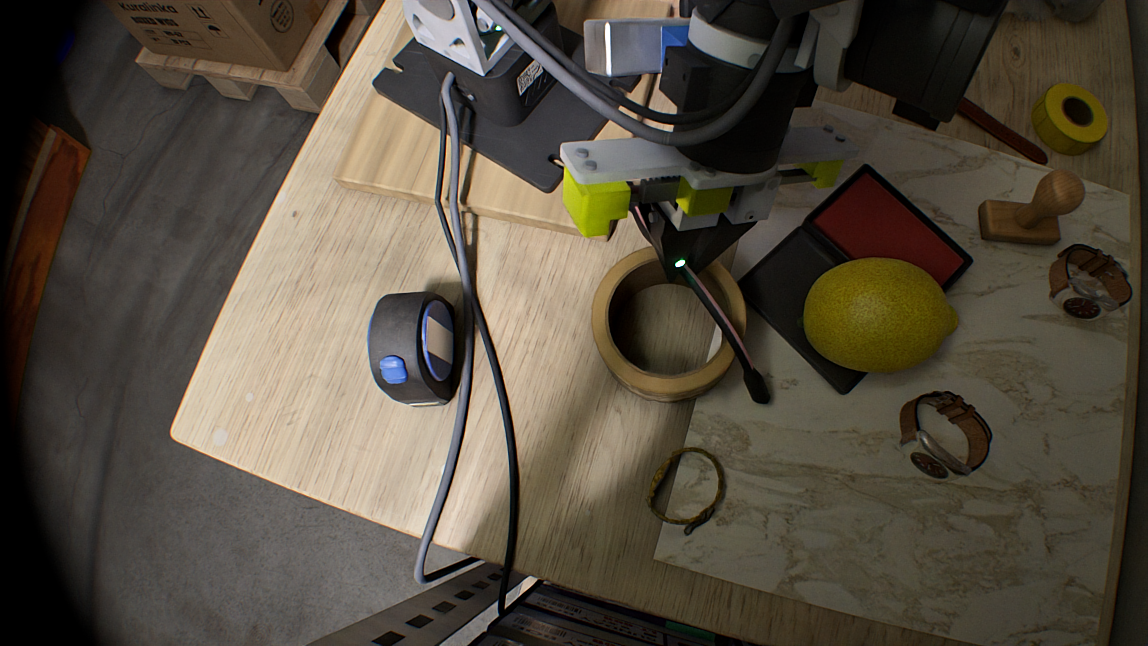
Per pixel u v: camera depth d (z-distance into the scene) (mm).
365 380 400
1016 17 502
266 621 1128
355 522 1193
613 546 371
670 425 394
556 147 423
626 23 267
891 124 462
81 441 1223
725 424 392
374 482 380
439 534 372
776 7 187
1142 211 461
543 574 366
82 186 1423
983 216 427
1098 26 503
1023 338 412
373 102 444
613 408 396
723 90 241
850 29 183
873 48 201
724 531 373
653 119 248
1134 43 512
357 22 1543
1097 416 396
